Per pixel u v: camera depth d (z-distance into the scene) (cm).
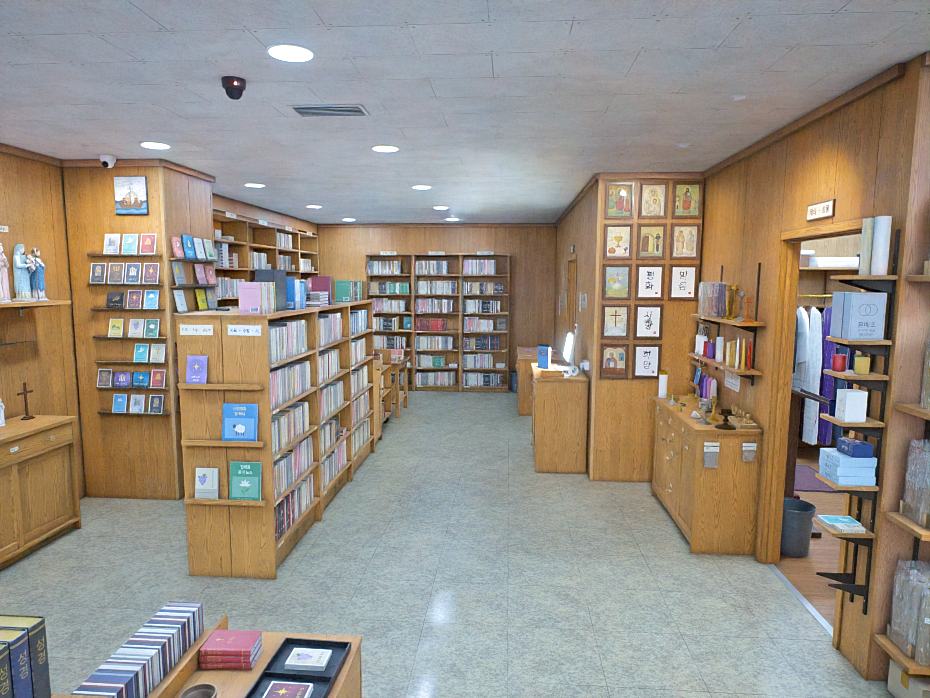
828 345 603.6
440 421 793.4
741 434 398.5
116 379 495.9
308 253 994.1
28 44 242.5
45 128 378.2
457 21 219.2
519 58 255.5
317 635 249.7
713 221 500.5
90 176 480.0
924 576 270.0
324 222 993.2
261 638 238.0
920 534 247.2
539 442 580.2
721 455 402.5
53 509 427.0
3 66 267.8
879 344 264.1
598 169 509.7
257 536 371.3
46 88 298.5
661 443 497.2
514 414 836.6
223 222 744.4
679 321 537.5
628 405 549.7
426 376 1005.2
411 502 504.2
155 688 217.0
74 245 487.7
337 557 403.8
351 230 1014.5
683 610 340.6
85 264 488.9
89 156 464.4
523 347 958.5
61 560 397.9
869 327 264.7
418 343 999.7
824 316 614.1
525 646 306.5
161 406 495.8
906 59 254.8
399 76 278.8
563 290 859.8
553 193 651.4
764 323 393.3
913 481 260.3
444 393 989.4
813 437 608.8
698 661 295.0
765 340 396.2
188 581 370.9
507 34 230.6
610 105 323.5
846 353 599.6
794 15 213.1
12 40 238.5
